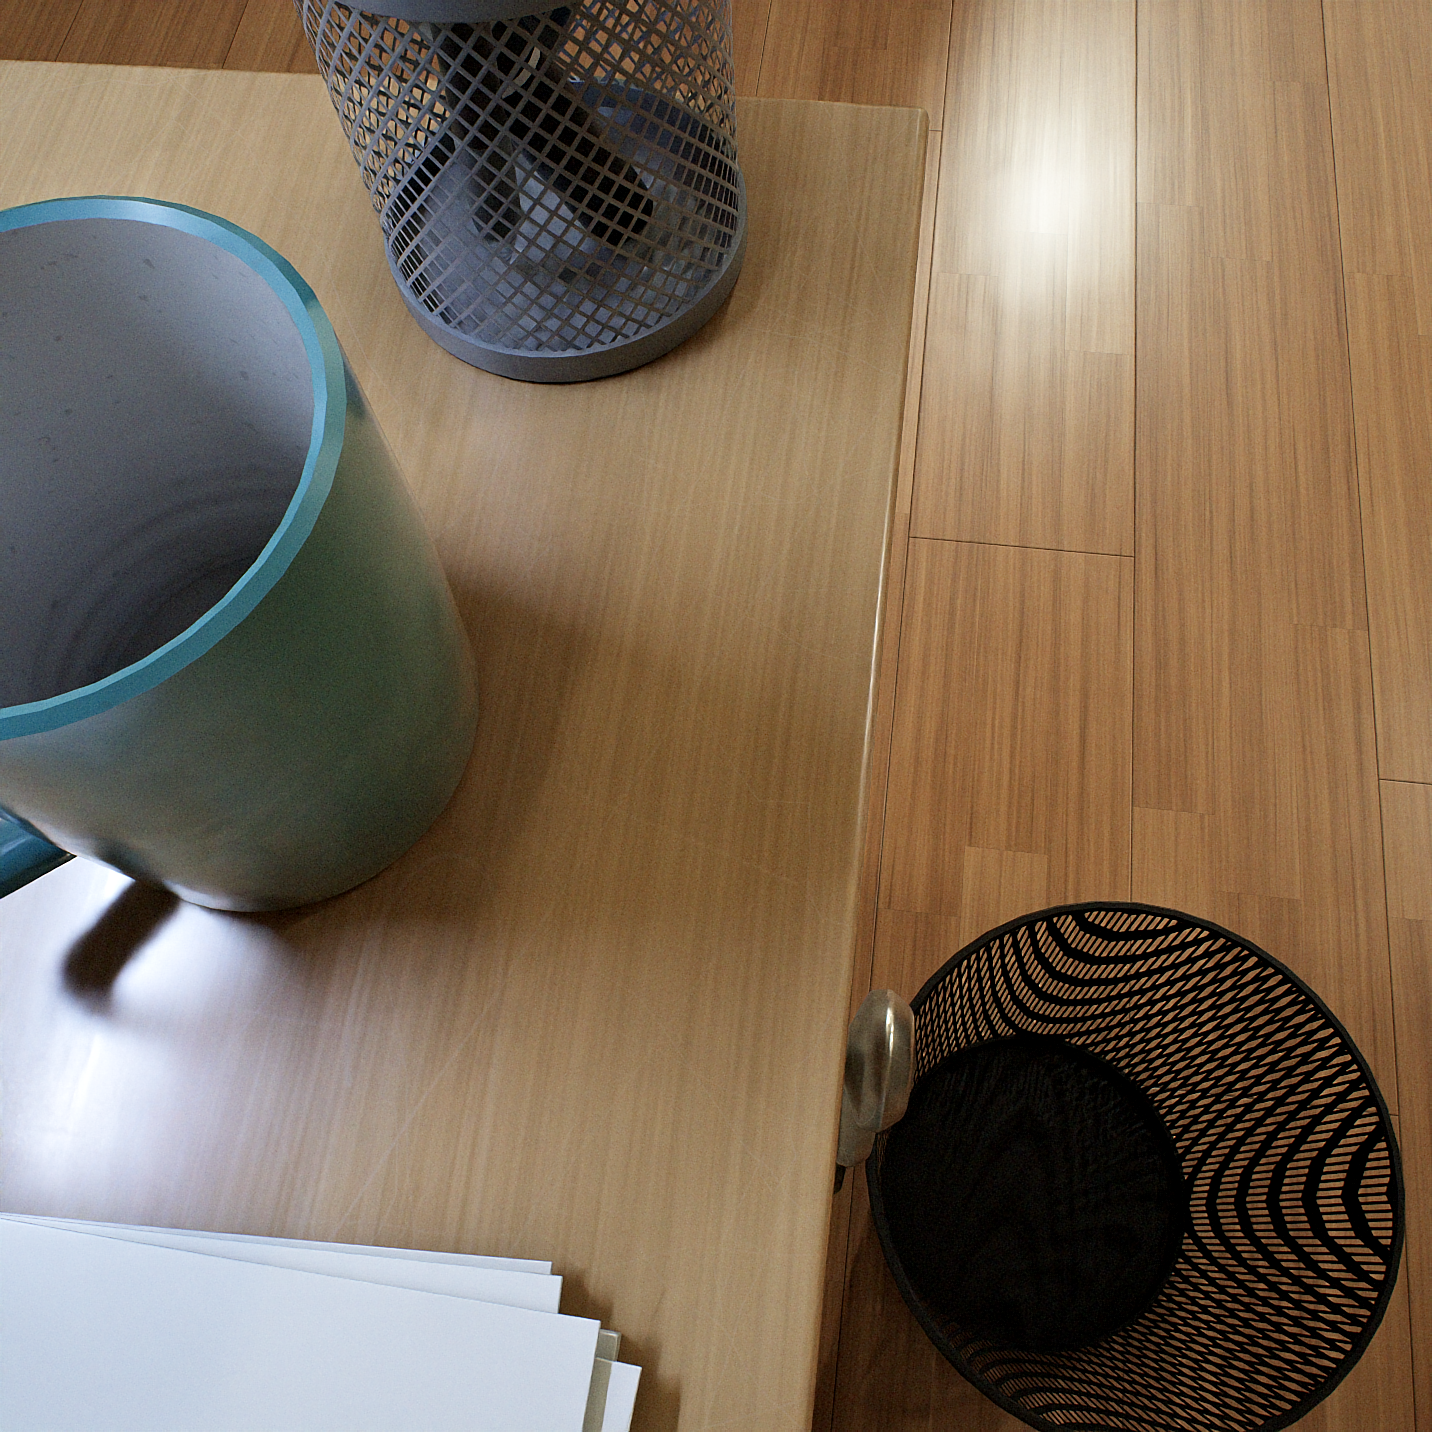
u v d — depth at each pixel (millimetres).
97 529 236
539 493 273
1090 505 1125
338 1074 229
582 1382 198
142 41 1400
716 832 243
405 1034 231
